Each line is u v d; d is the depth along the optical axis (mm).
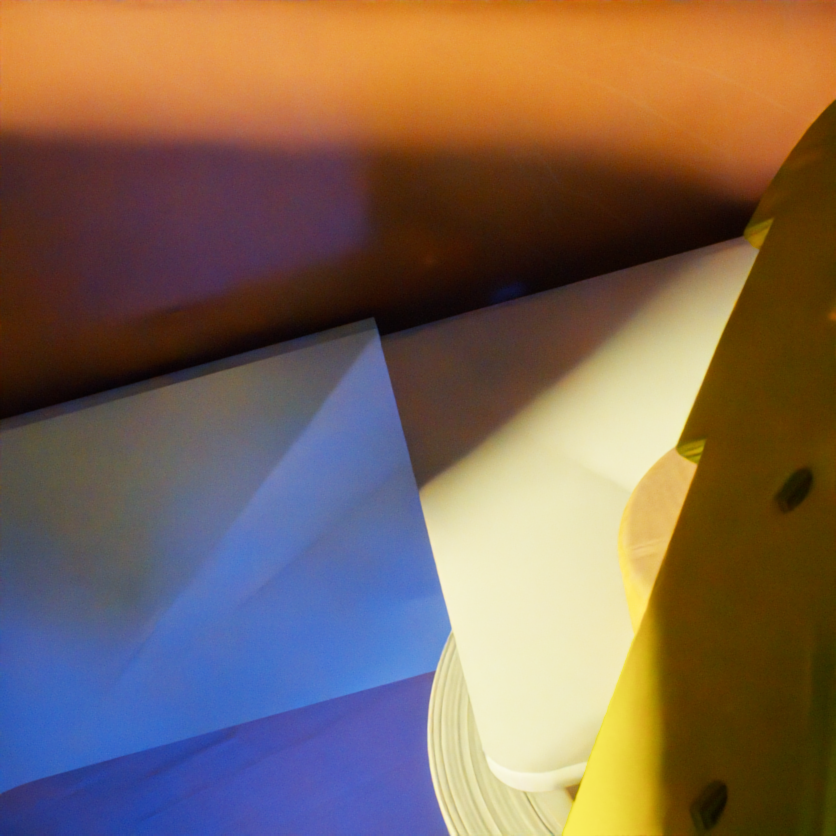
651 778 52
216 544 110
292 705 120
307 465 108
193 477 107
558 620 82
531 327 99
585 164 101
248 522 110
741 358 61
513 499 89
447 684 89
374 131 98
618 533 78
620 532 78
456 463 92
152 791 126
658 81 99
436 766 85
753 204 105
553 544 86
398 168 99
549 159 101
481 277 105
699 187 103
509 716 78
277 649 117
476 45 96
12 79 93
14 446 103
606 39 97
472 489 90
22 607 111
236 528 110
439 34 95
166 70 94
